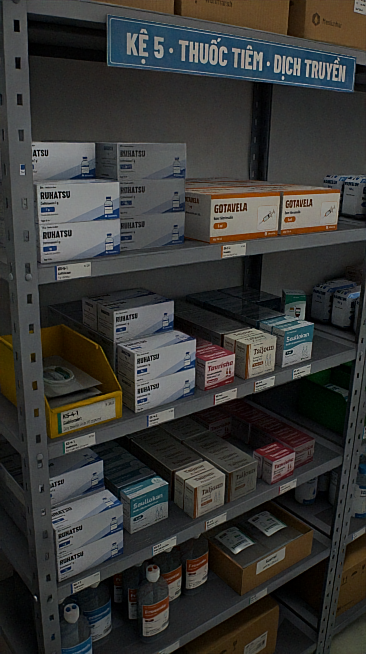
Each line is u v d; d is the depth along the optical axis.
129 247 1.059
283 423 1.646
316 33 1.149
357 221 1.527
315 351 1.496
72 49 1.299
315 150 1.898
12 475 1.261
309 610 1.965
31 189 0.873
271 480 1.467
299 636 1.856
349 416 1.581
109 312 1.153
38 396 0.972
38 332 0.942
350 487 1.687
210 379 1.246
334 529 1.695
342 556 1.771
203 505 1.342
